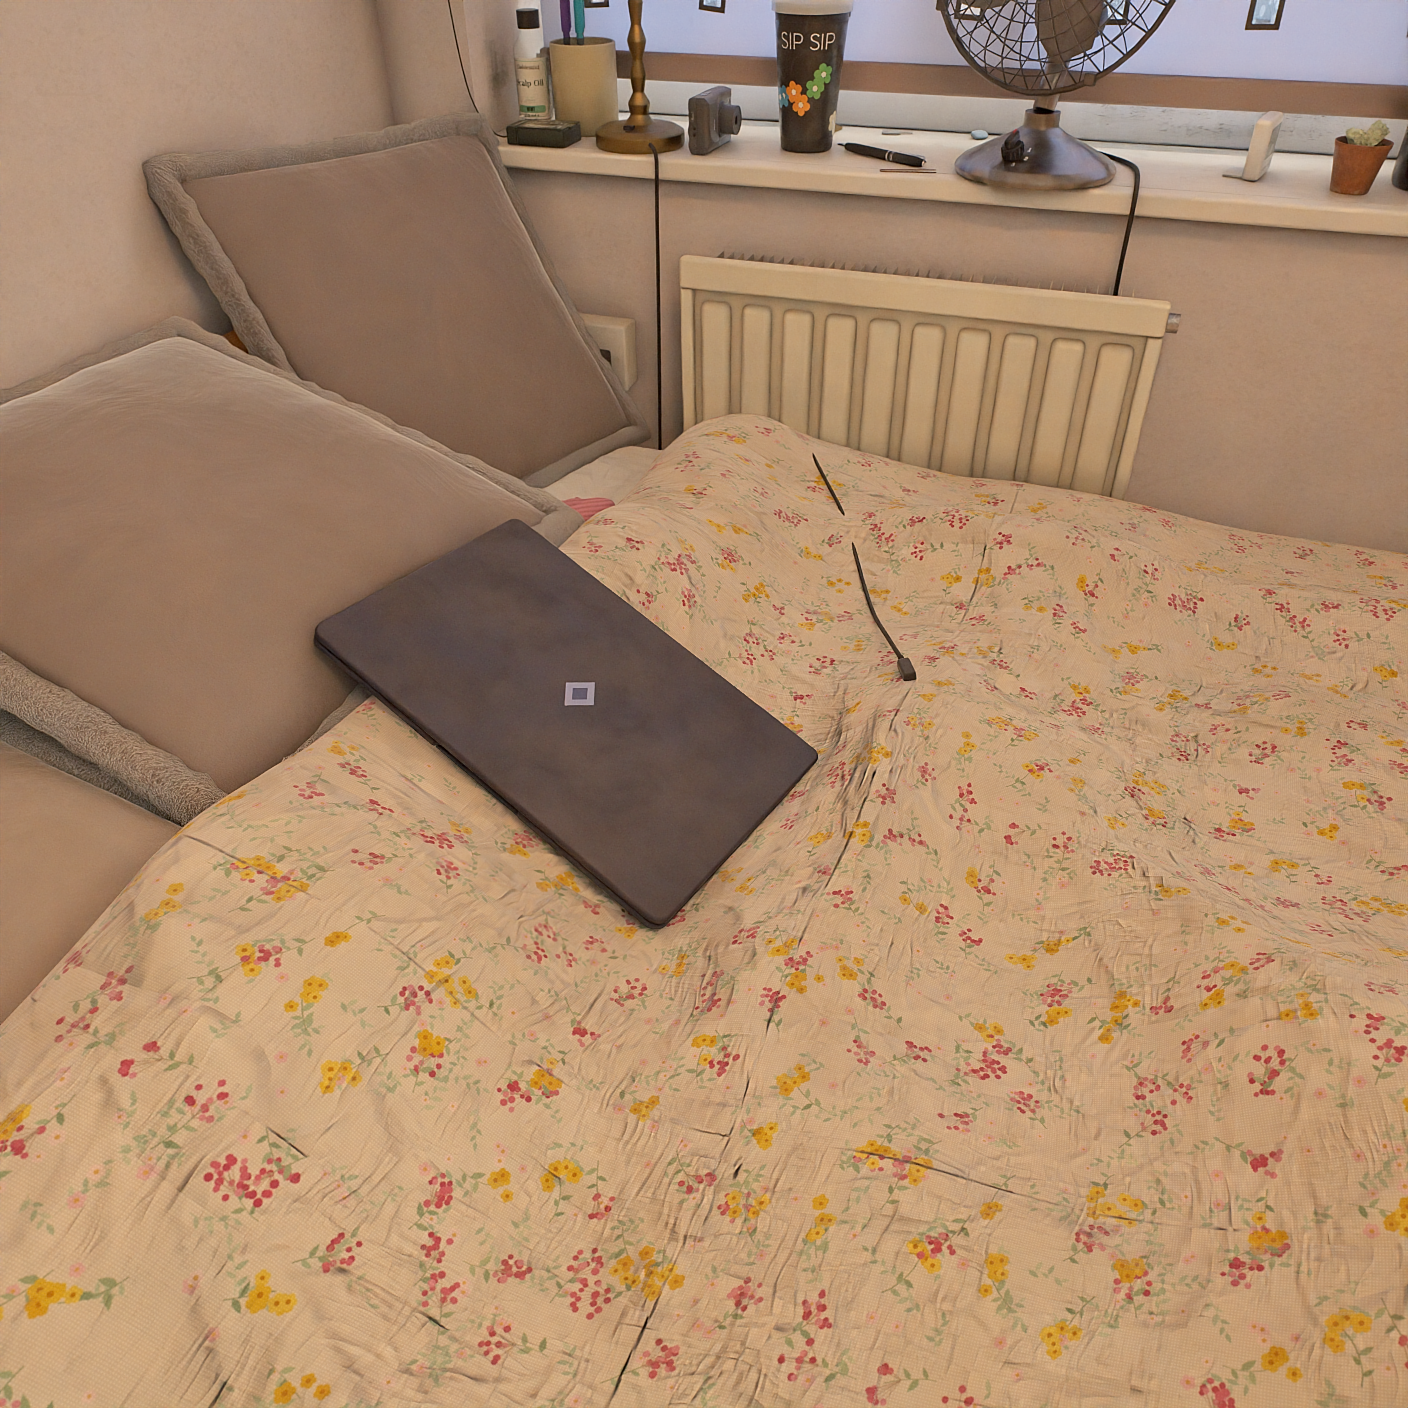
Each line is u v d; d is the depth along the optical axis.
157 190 1.093
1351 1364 0.494
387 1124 0.553
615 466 1.402
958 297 1.244
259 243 1.133
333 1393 0.483
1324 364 1.247
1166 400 1.325
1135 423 1.261
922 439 1.355
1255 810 0.868
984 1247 0.554
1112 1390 0.513
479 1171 0.568
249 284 1.132
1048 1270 0.549
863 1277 0.547
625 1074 0.633
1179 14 1.231
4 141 0.953
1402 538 1.326
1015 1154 0.604
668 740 0.835
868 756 0.829
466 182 1.322
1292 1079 0.594
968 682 0.936
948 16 1.181
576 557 0.971
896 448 1.385
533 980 0.653
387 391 1.188
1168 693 0.977
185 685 0.751
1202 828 0.849
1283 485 1.336
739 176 1.311
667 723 0.846
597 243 1.448
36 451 0.834
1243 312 1.244
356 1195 0.531
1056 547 1.062
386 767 0.743
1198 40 1.238
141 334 1.057
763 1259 0.558
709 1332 0.534
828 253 1.357
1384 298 1.191
